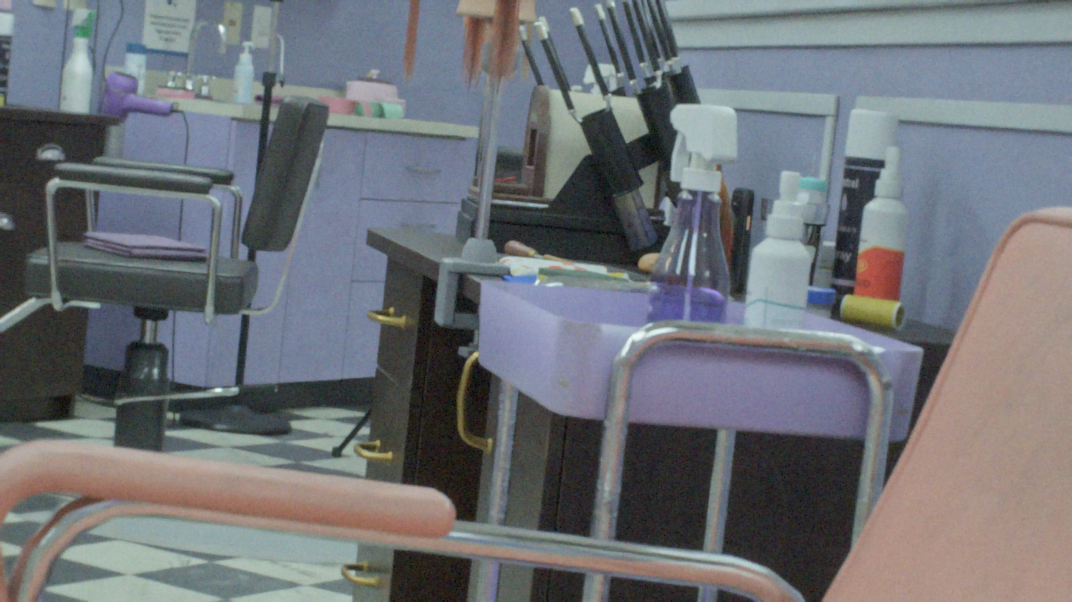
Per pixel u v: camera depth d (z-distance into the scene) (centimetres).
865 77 305.9
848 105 311.1
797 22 331.9
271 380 686.9
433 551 165.6
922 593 150.8
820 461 254.2
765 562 254.0
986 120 265.7
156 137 674.1
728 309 222.6
